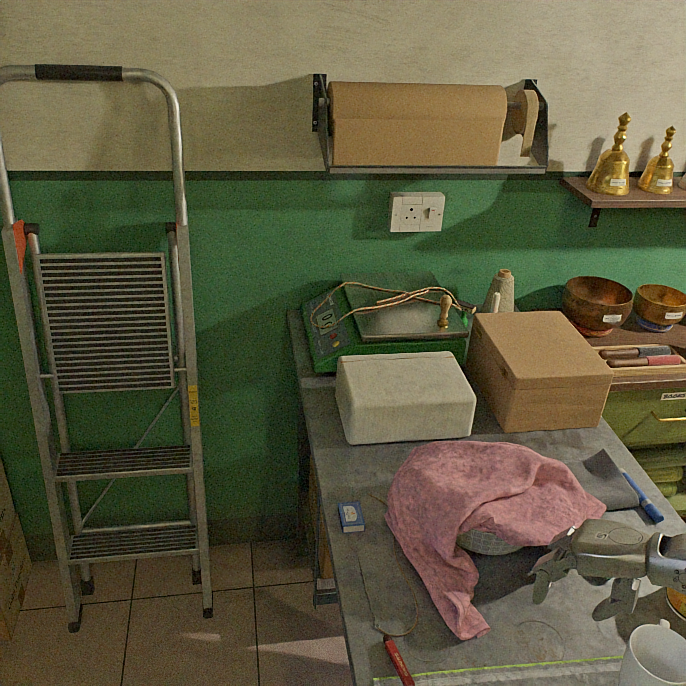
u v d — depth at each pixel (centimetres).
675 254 181.5
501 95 139.4
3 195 138.5
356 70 143.7
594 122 158.4
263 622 187.7
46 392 172.0
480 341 143.2
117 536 177.9
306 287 168.5
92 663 174.8
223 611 190.0
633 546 77.5
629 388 155.1
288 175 153.1
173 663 176.0
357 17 138.4
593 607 99.0
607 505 115.6
